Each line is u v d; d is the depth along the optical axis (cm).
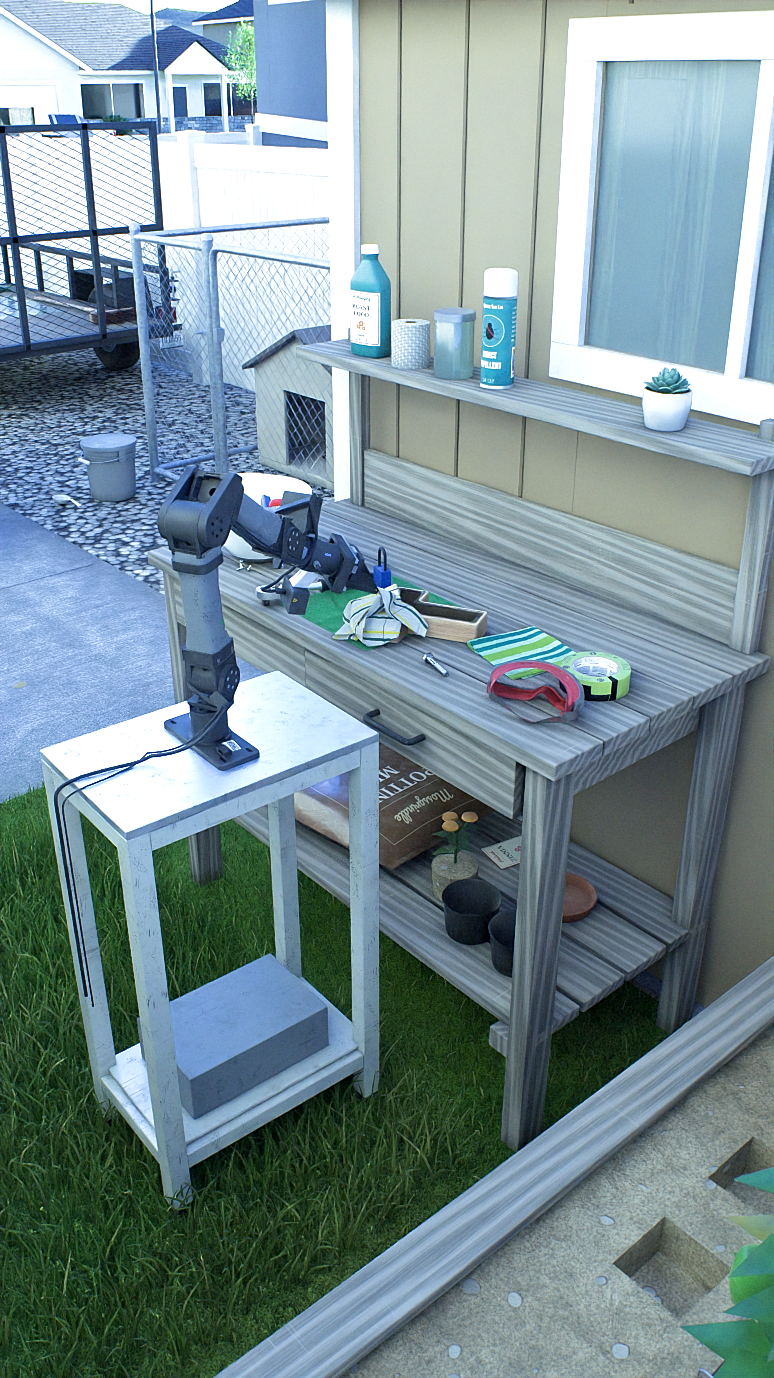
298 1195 203.3
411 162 245.7
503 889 245.7
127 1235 202.6
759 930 235.6
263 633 232.7
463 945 229.6
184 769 183.2
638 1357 139.6
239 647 241.7
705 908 235.0
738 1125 172.0
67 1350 183.1
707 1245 153.7
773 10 175.0
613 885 246.9
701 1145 168.8
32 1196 206.6
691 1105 175.6
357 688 212.8
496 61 220.6
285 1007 218.9
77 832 194.5
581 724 187.1
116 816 171.3
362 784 195.6
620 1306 145.8
